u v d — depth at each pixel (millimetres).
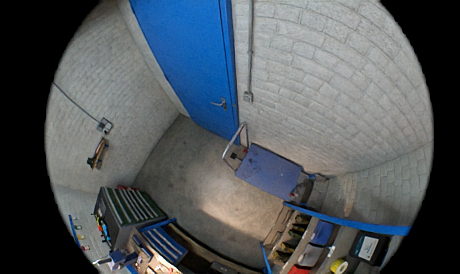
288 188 1189
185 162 1787
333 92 424
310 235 564
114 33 367
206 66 679
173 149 1904
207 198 1515
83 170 495
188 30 438
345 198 726
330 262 216
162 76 1207
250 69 585
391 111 208
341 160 787
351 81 310
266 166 1333
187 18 358
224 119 1290
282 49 403
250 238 1206
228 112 1104
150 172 1688
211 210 1428
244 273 775
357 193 597
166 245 667
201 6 281
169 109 1952
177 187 1584
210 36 447
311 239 527
